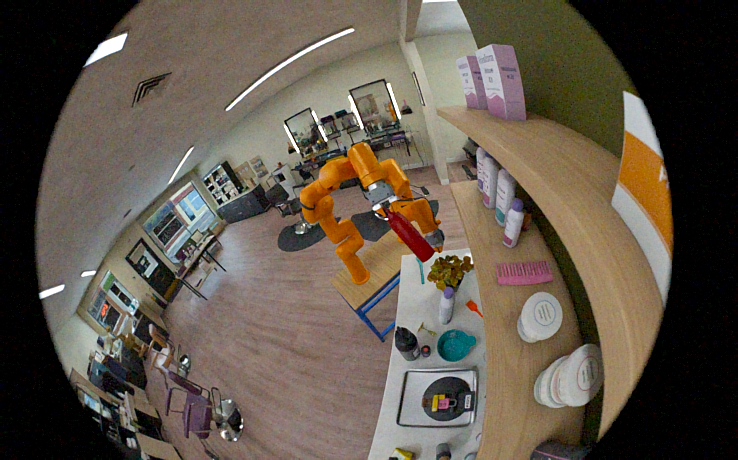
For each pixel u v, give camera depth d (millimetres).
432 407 240
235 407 1200
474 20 199
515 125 190
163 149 1629
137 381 1204
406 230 522
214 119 2290
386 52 2253
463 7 183
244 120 3697
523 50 132
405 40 1446
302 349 1688
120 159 728
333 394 1238
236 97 1978
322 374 1419
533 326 179
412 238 520
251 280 2945
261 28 698
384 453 337
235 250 4191
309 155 3999
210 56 682
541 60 104
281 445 862
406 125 3250
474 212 498
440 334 640
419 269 924
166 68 417
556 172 89
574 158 87
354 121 3347
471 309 646
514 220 312
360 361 1424
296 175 4678
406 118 3146
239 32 605
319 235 3163
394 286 1774
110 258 2062
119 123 388
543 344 178
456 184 637
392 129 3277
